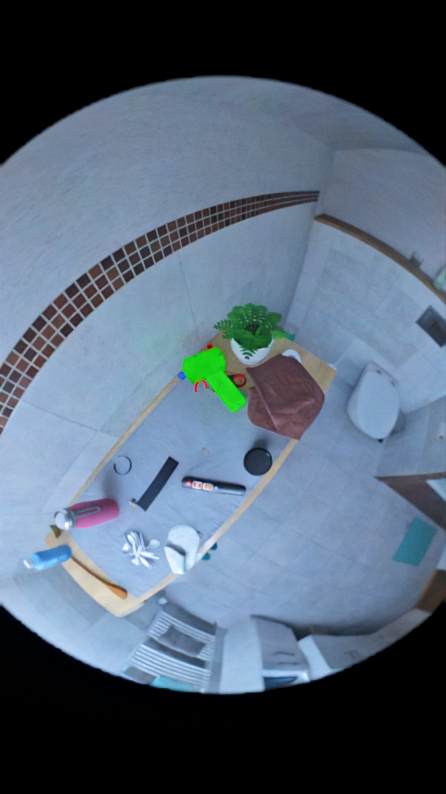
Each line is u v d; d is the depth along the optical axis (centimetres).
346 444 129.3
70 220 12.9
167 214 23.8
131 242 22.7
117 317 30.5
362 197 46.1
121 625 32.0
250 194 32.3
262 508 115.8
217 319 61.1
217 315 59.5
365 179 34.7
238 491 44.4
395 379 105.7
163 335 44.7
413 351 80.2
